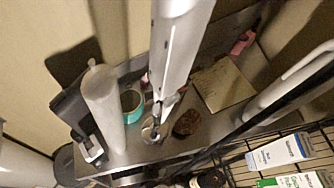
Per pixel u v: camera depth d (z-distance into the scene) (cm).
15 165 73.5
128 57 49.1
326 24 30.6
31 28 37.2
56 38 40.3
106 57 47.8
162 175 111.7
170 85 15.9
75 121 46.4
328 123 31.2
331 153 33.3
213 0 9.4
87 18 37.2
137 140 50.3
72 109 42.0
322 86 25.9
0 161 65.4
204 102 45.5
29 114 67.7
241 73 43.7
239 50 44.7
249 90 41.9
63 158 97.2
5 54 41.9
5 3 32.2
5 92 54.1
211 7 9.8
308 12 33.0
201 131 44.1
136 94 48.2
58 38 40.3
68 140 98.8
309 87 15.7
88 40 42.1
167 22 10.4
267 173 49.8
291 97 17.4
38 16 35.2
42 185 100.6
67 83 54.9
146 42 45.4
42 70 48.4
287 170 43.3
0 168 66.3
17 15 34.4
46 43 41.0
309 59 25.4
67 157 96.2
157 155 46.8
